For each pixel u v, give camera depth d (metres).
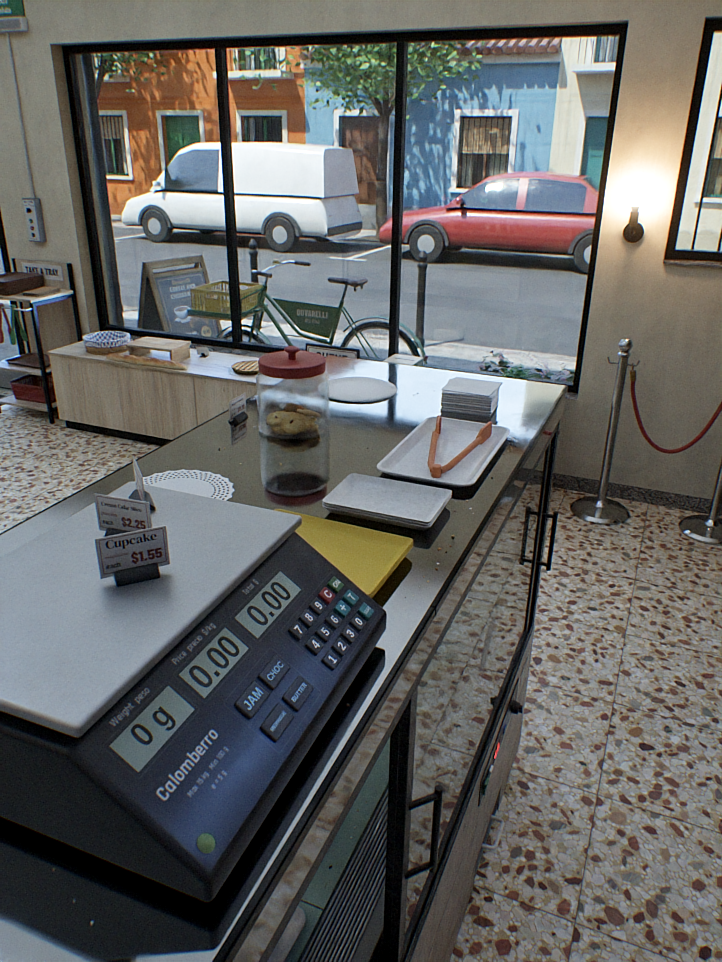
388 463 1.418
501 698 1.877
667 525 3.936
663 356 3.851
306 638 0.807
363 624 0.867
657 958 1.836
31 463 4.564
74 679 0.624
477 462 1.442
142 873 0.606
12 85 4.779
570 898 1.979
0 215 5.247
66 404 4.978
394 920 1.207
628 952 1.848
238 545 0.834
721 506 4.020
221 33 4.124
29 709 0.591
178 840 0.585
